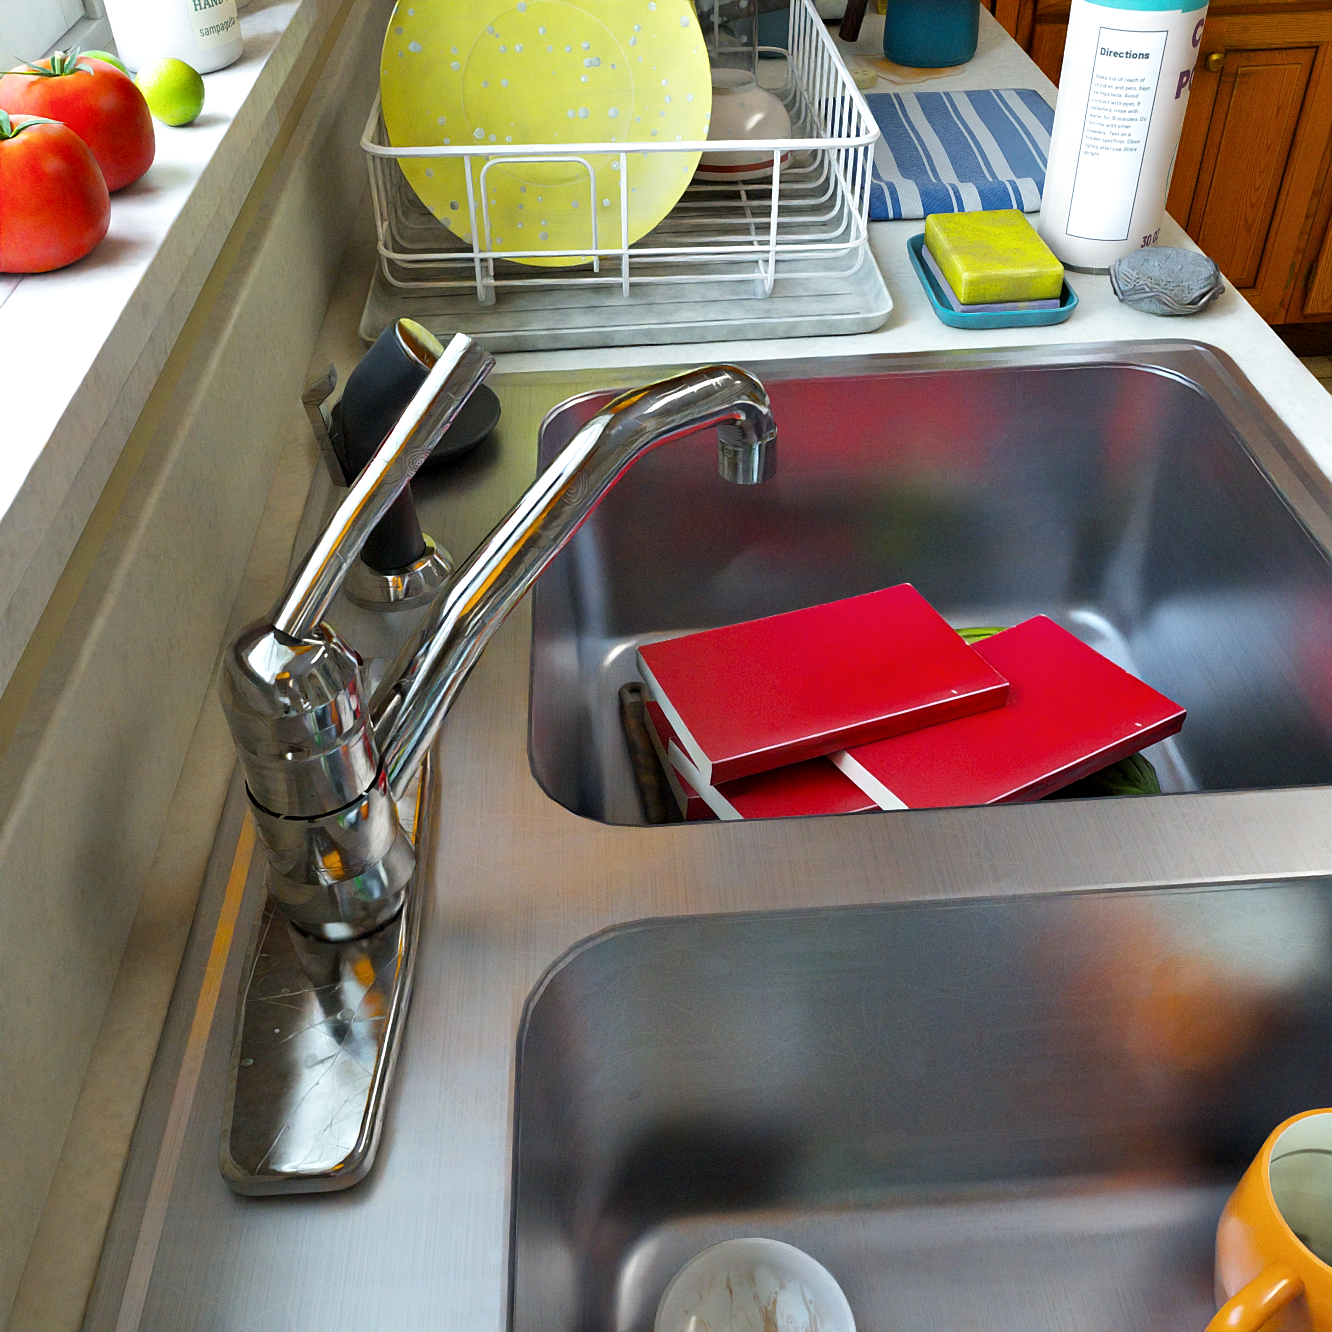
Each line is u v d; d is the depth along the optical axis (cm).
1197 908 52.0
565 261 89.5
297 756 44.7
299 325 83.9
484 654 63.2
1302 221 244.4
